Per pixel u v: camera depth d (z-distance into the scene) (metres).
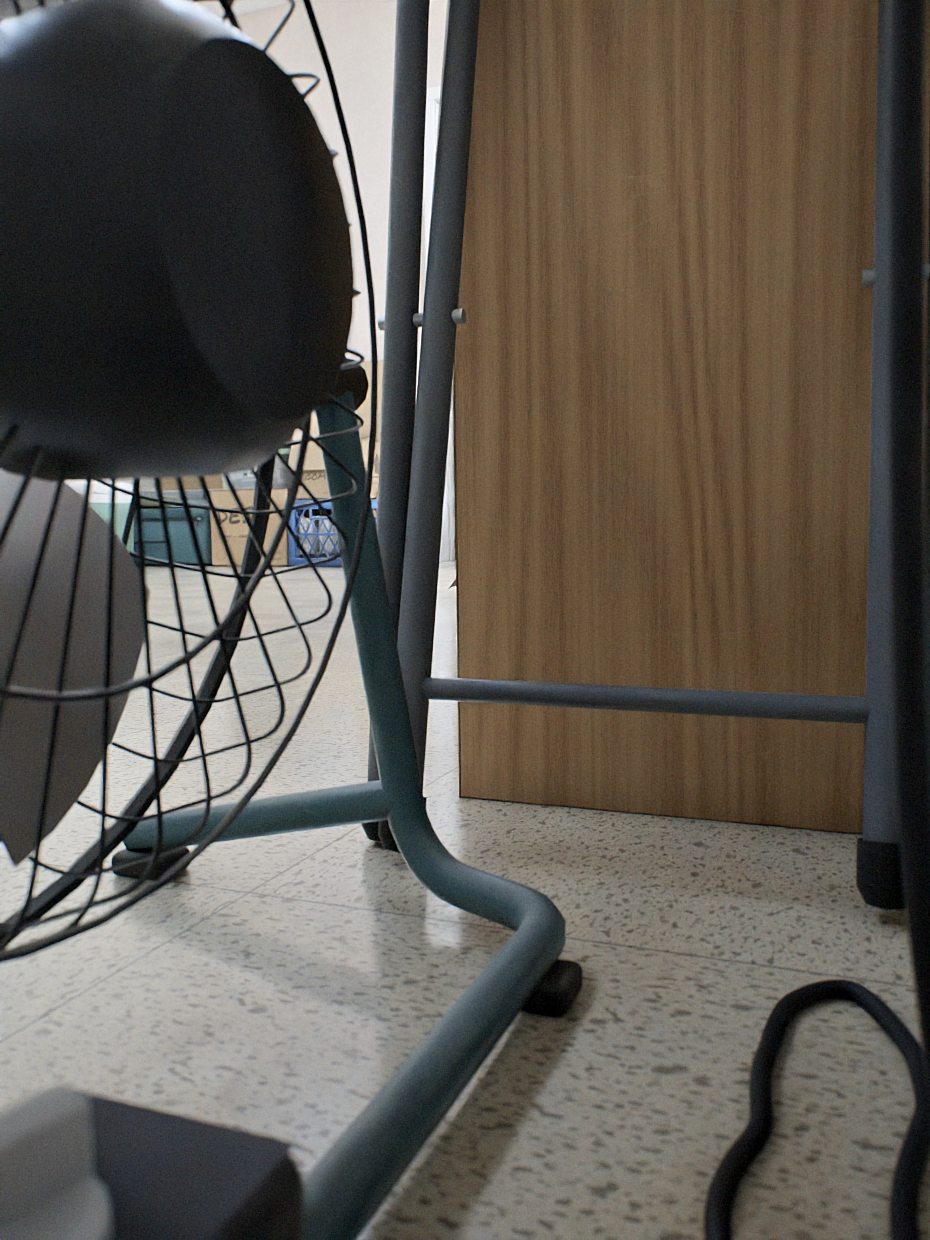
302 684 1.114
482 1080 0.316
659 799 0.597
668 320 0.574
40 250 0.189
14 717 0.295
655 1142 0.284
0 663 0.290
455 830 0.575
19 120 0.188
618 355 0.585
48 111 0.186
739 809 0.580
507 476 0.616
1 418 0.218
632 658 0.596
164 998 0.374
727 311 0.561
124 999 0.374
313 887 0.488
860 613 0.548
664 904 0.460
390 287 0.560
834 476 0.548
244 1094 0.310
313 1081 0.317
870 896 0.432
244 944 0.422
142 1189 0.157
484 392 0.617
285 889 0.485
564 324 0.596
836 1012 0.357
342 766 0.732
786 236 0.547
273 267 0.221
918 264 0.193
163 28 0.201
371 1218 0.231
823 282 0.542
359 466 0.449
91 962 0.406
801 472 0.554
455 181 0.559
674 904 0.460
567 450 0.601
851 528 0.547
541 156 0.593
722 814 0.584
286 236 0.226
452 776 0.699
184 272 0.198
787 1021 0.343
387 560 0.552
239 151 0.209
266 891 0.483
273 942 0.424
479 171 0.607
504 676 0.626
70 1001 0.373
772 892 0.473
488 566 0.625
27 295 0.194
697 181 0.562
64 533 0.351
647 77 0.567
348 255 0.259
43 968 0.402
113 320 0.195
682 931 0.429
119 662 0.370
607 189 0.580
